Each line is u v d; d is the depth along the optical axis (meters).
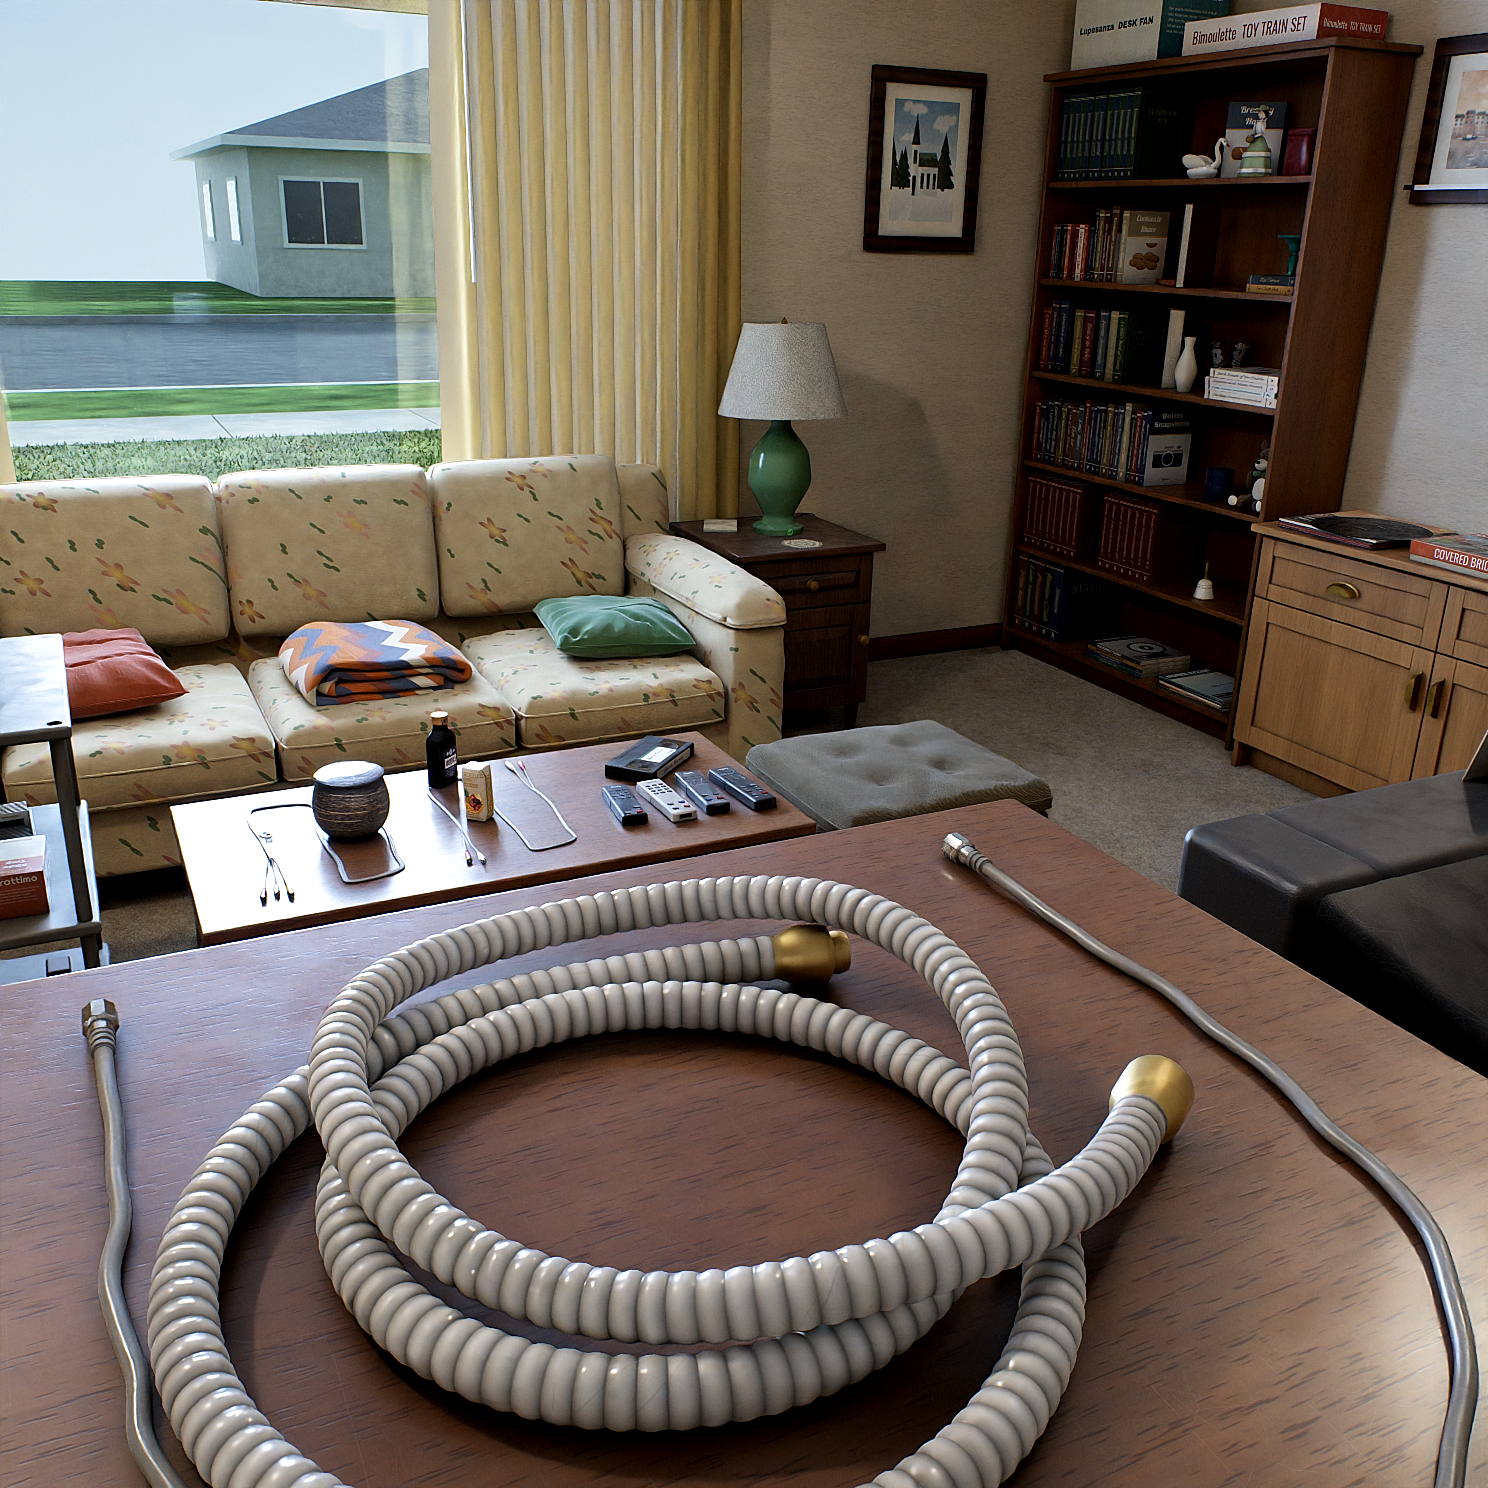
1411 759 3.503
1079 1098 0.489
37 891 2.001
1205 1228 0.426
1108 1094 0.492
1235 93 4.217
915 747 2.993
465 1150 0.454
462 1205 0.428
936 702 4.578
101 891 3.166
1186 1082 0.463
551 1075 0.495
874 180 4.380
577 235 3.914
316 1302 0.389
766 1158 0.453
